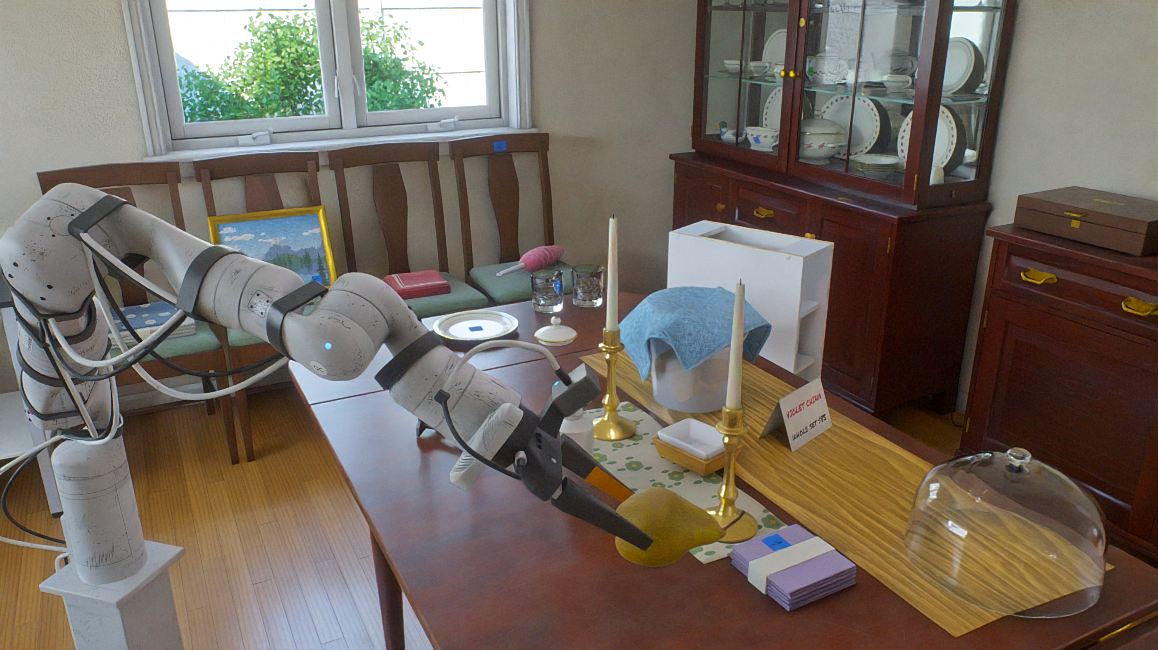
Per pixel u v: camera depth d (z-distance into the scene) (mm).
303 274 3281
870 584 1218
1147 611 1180
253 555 2564
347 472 1506
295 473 3001
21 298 890
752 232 2780
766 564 1210
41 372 1049
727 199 3785
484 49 3737
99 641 1317
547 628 1135
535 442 844
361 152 3401
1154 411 2302
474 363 1949
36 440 2650
